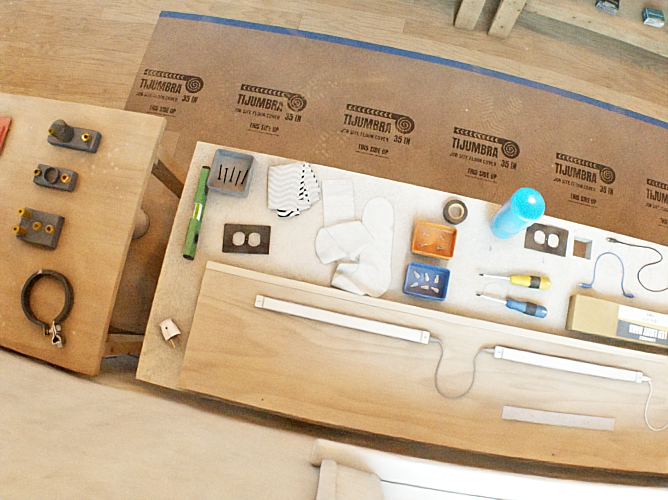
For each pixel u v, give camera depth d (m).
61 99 2.144
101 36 2.202
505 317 1.198
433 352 1.145
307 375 1.135
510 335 1.153
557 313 1.200
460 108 2.142
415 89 2.155
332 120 2.126
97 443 0.685
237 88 2.150
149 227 1.753
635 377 1.122
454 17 2.225
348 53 2.183
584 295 1.208
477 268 1.218
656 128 2.143
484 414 1.121
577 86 2.171
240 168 1.253
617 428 1.112
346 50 2.186
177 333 1.153
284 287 1.169
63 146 1.191
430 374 1.137
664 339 1.148
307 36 2.197
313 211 1.239
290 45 2.189
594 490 0.863
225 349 1.143
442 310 1.200
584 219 2.060
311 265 1.216
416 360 1.142
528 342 1.150
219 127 2.118
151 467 0.654
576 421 1.115
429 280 1.208
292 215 1.229
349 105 2.139
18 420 0.660
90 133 1.173
